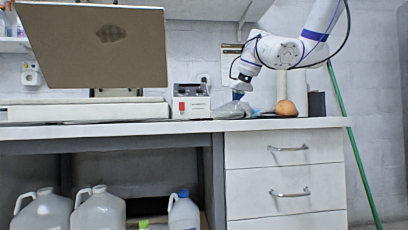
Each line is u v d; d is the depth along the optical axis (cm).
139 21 78.9
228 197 58.8
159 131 53.4
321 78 130.7
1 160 70.8
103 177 111.5
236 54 123.2
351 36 134.6
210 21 122.2
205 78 113.5
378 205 133.5
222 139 59.0
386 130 135.9
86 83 90.2
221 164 58.6
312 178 62.5
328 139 63.6
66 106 58.0
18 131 49.0
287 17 128.9
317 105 100.9
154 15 78.4
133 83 92.9
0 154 51.9
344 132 131.8
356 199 131.5
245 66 72.0
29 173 83.7
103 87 92.2
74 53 82.5
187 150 117.8
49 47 80.1
